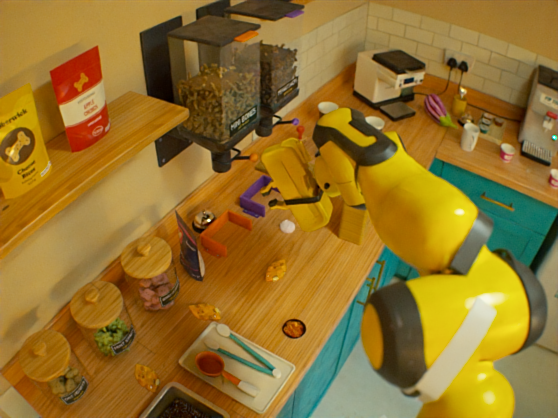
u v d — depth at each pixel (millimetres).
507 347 403
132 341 995
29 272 897
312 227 963
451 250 437
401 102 1948
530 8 1614
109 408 910
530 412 1728
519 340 405
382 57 1762
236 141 1029
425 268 459
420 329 389
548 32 1627
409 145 1731
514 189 1632
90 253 1069
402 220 478
